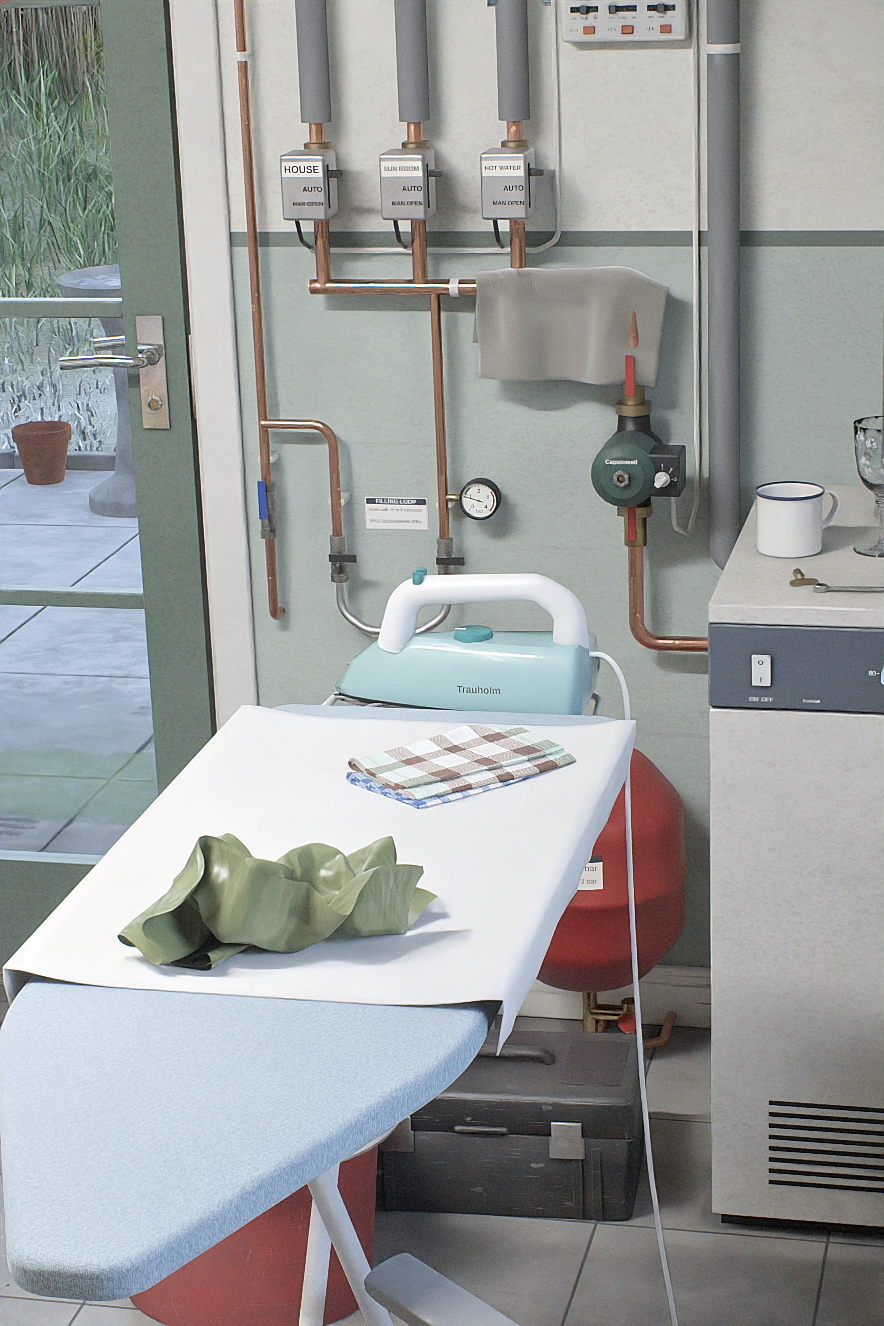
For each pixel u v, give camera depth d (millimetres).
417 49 3584
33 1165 1819
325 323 3797
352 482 3863
